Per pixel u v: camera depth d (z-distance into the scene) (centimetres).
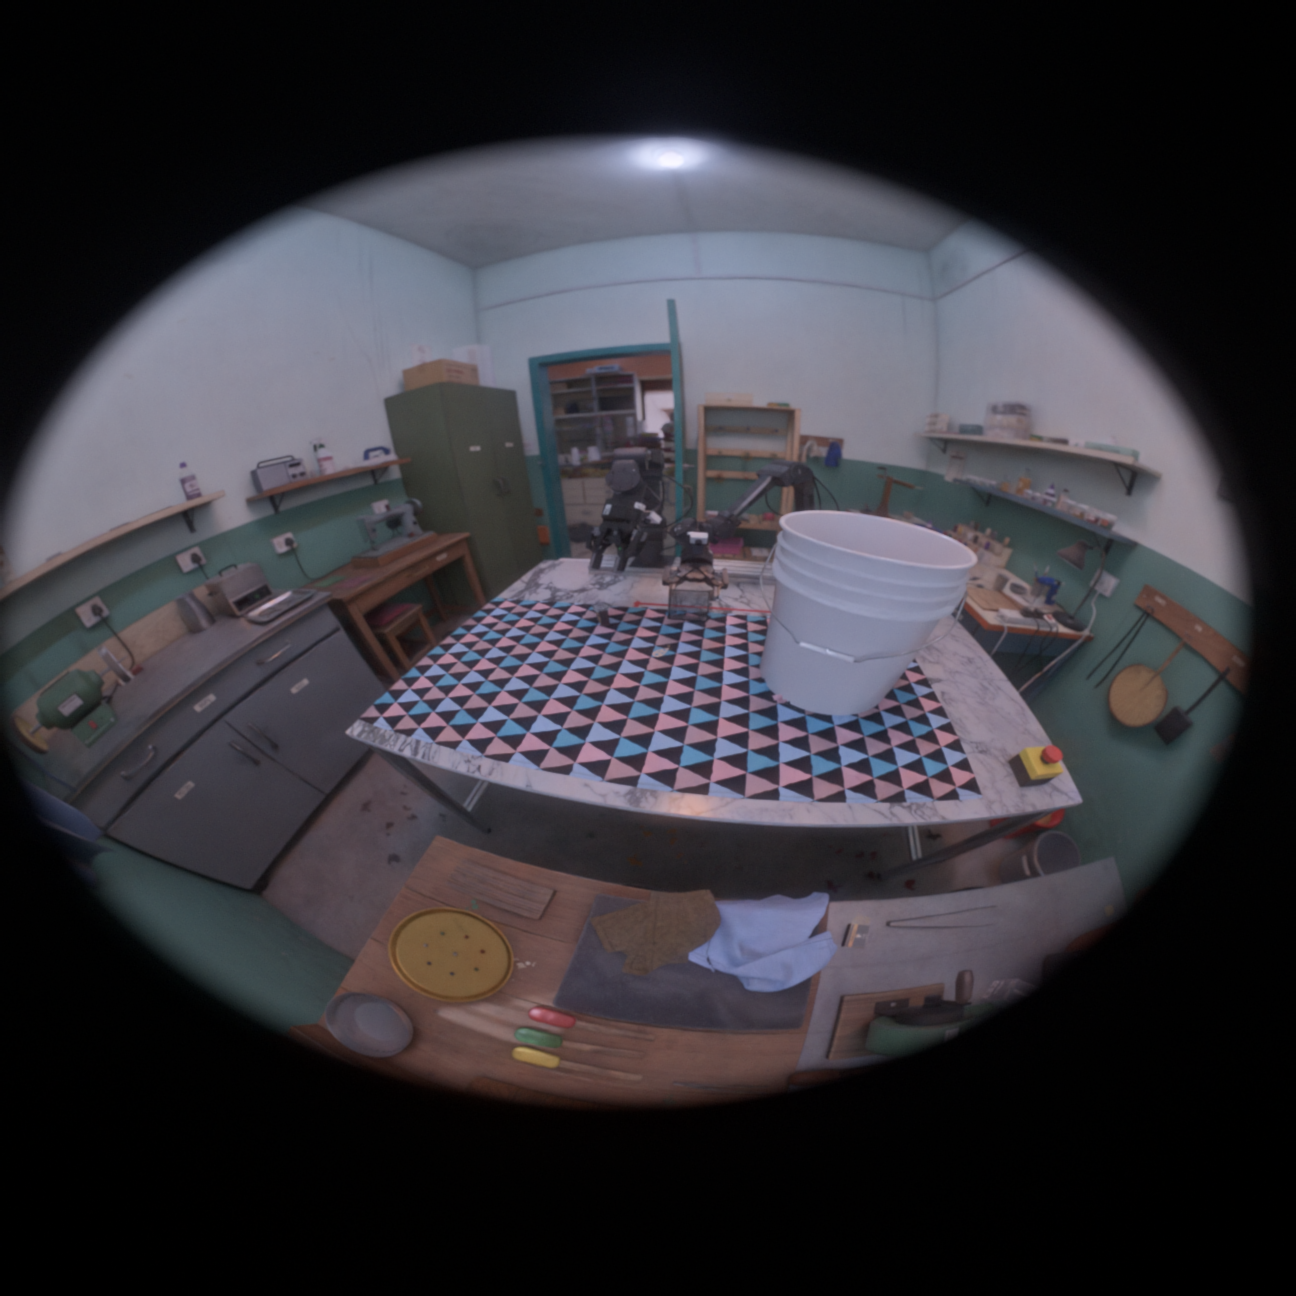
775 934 33.4
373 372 130.8
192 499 68.5
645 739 56.1
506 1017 22.3
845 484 215.3
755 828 99.1
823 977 25.9
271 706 84.5
